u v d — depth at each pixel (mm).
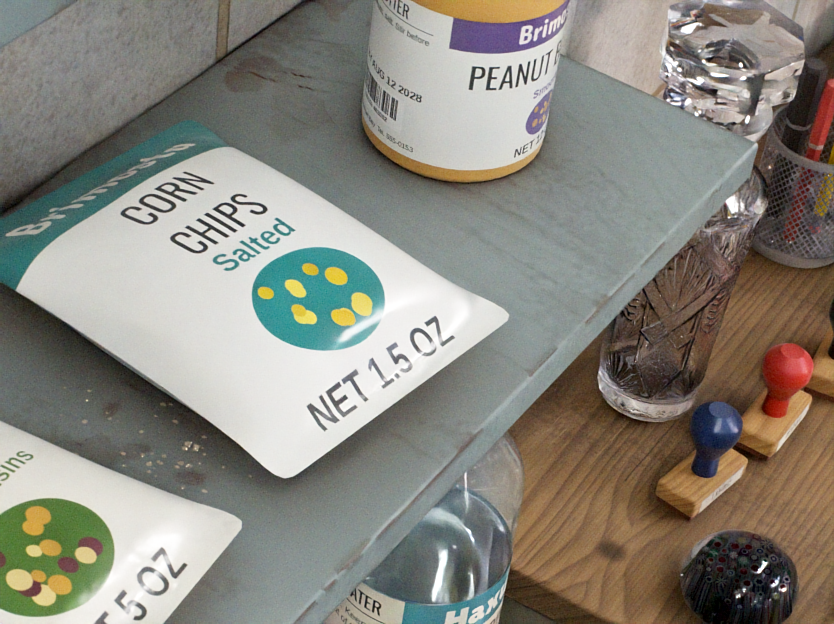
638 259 909
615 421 1491
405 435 810
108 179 849
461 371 841
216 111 938
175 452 785
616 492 1441
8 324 820
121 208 814
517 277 888
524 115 912
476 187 928
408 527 795
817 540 1437
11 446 731
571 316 875
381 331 796
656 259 923
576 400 1501
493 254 896
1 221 825
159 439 788
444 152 912
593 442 1472
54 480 722
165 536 725
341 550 762
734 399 1527
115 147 909
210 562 726
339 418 774
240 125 934
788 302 1617
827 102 1574
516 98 901
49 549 701
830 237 1679
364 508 779
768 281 1631
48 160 885
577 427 1481
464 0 864
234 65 965
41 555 698
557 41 902
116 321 780
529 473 1441
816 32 1860
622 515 1426
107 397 800
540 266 895
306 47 984
